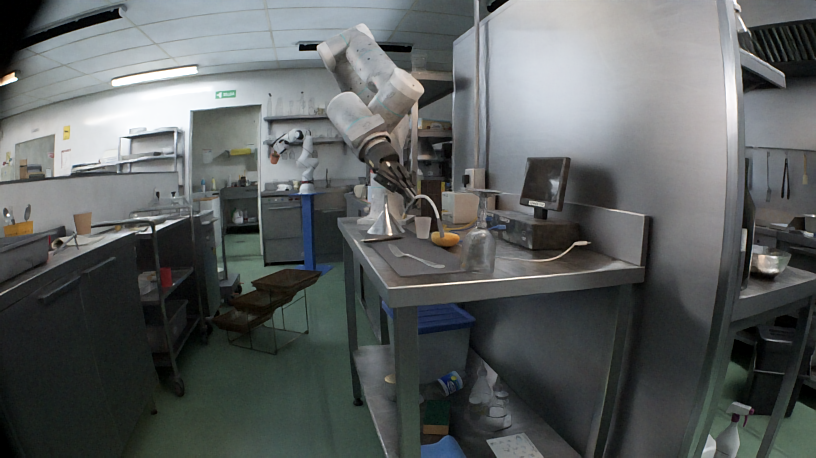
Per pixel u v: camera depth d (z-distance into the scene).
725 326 0.745
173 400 1.847
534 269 0.918
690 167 0.801
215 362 2.353
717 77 0.685
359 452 1.641
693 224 0.810
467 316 1.698
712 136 0.730
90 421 0.965
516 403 1.502
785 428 1.507
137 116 4.498
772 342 1.601
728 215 0.714
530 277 0.858
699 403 0.788
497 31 1.606
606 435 1.061
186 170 4.915
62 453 0.734
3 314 0.582
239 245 6.437
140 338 1.572
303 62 4.883
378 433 1.312
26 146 4.633
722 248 0.735
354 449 1.659
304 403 2.001
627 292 0.977
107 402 1.130
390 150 1.017
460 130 2.091
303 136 4.422
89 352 1.060
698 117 0.757
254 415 1.838
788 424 1.531
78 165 4.107
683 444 0.822
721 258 0.739
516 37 1.465
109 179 1.987
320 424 1.828
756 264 0.893
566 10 1.144
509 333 1.706
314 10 3.128
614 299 0.989
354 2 3.040
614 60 0.985
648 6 0.823
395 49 4.328
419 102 3.080
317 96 5.306
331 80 5.318
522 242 1.184
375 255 1.052
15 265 0.721
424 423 1.301
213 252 2.954
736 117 0.660
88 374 1.024
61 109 3.967
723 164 0.713
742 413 1.073
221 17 2.900
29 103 3.419
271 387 2.130
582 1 1.061
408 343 0.824
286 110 5.213
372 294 2.734
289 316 3.266
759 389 1.664
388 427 1.342
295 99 5.220
